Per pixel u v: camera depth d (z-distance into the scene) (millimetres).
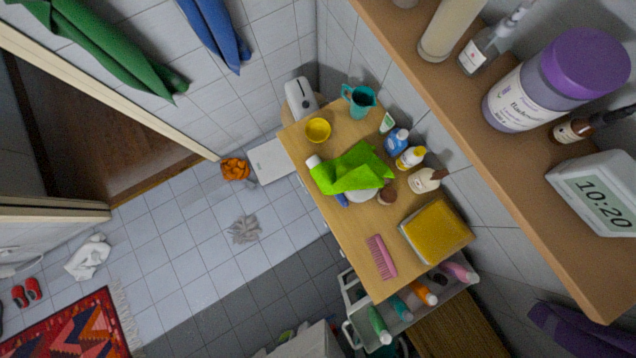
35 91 1965
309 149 917
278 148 1805
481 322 1018
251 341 1535
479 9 320
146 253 1666
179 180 1782
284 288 1605
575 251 344
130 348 1534
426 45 399
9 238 1323
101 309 1584
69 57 718
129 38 702
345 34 933
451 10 327
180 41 856
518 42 406
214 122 1386
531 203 361
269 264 1640
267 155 1793
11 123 1734
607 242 347
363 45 856
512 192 365
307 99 1193
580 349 520
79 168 1811
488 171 373
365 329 944
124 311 1583
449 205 863
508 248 713
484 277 938
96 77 811
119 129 1880
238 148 1829
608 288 333
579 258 342
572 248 345
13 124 1744
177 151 1834
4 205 1155
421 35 431
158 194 1759
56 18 567
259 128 1736
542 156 377
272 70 1256
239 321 1562
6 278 1495
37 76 1997
